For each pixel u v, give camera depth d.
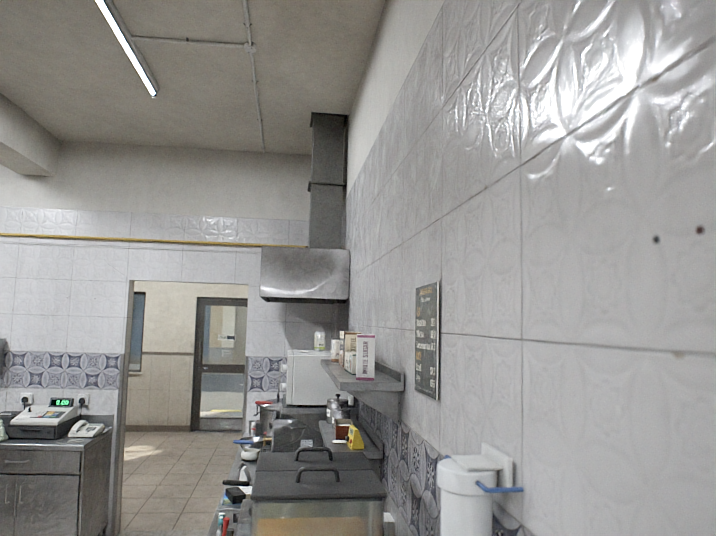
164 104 3.485
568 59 0.720
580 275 0.674
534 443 0.778
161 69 2.983
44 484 3.405
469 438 1.052
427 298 1.378
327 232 3.516
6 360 4.011
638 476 0.543
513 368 0.863
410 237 1.644
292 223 4.444
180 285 8.070
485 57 1.044
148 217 4.280
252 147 4.345
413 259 1.593
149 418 7.805
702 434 0.460
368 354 1.671
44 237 4.146
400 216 1.806
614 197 0.607
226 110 3.572
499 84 0.967
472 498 0.834
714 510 0.441
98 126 3.912
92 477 3.642
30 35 2.613
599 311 0.629
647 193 0.549
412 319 1.575
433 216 1.388
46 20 2.476
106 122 3.828
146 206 4.286
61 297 4.119
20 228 4.126
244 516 2.158
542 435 0.755
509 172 0.910
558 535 0.695
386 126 2.146
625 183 0.587
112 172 4.275
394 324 1.835
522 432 0.819
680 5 0.504
